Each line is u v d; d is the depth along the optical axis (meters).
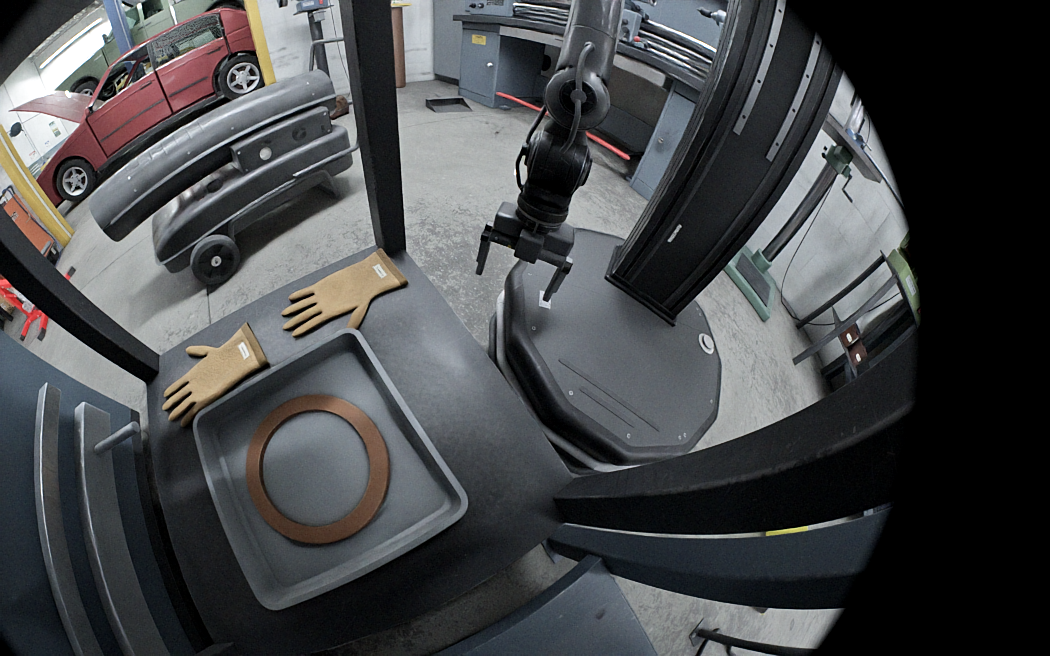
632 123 1.140
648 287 0.423
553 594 0.277
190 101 2.076
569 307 0.445
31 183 0.748
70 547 0.172
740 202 0.202
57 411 0.253
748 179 0.172
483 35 1.242
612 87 1.230
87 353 0.739
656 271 0.390
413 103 1.706
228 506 0.314
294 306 0.485
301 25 1.288
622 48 0.640
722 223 0.245
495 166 1.155
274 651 0.223
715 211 0.244
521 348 0.417
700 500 0.110
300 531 0.314
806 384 0.524
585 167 0.239
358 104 0.309
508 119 1.529
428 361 0.442
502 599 0.420
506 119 1.527
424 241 0.896
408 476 0.357
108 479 0.317
